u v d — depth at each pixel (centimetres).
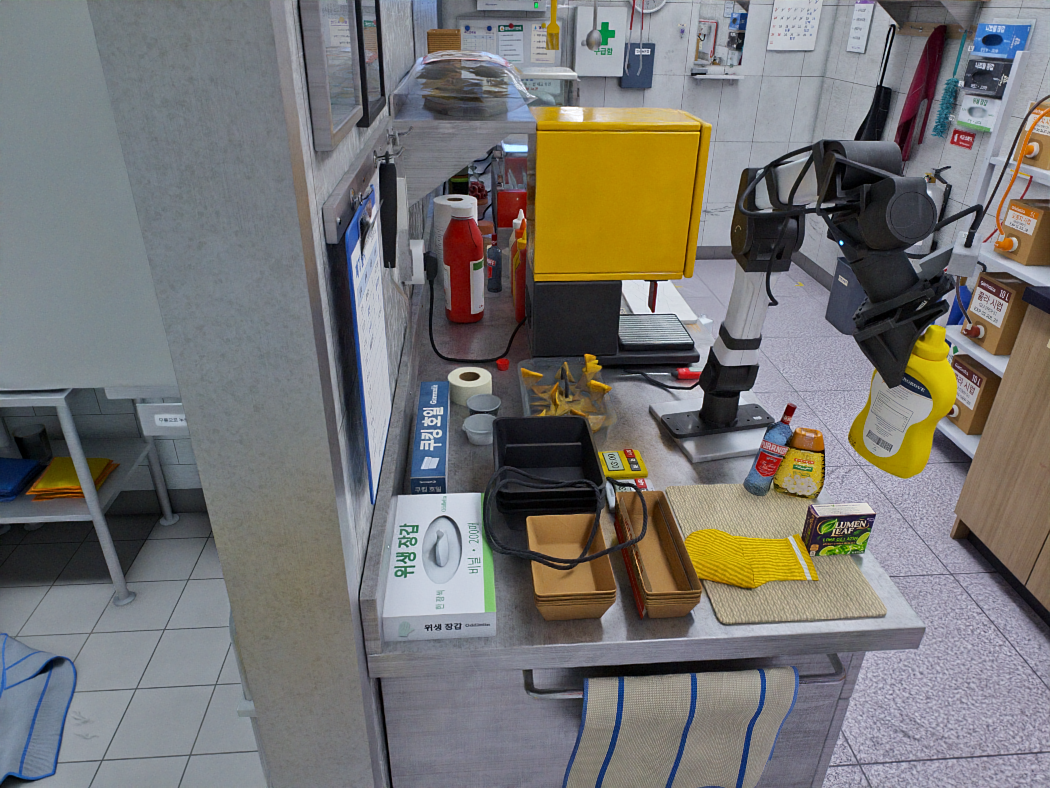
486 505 101.4
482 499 106.3
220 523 70.4
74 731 176.0
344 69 73.4
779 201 99.4
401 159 112.9
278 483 68.8
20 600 213.7
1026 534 209.8
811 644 90.9
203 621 207.7
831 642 91.0
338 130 67.5
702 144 132.9
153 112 52.9
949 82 330.5
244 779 165.9
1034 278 238.2
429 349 161.1
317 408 65.3
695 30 441.0
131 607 212.0
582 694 92.8
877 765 171.5
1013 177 241.0
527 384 136.1
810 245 482.2
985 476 226.1
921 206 75.1
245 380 63.5
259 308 60.5
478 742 103.8
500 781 108.3
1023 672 196.3
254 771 167.7
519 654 87.6
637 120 132.1
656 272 144.1
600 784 98.9
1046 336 200.9
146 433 192.1
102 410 230.6
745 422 130.6
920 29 357.7
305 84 61.4
